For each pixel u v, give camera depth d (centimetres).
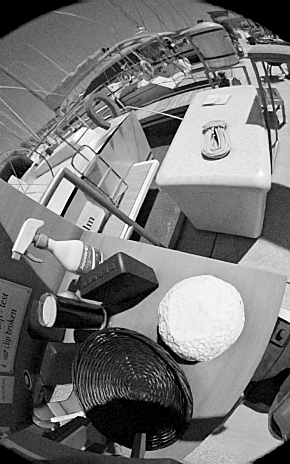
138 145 240.8
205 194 75.8
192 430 14.6
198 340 14.5
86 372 26.4
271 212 95.5
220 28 45.8
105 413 20.8
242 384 15.6
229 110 74.6
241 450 29.5
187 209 99.3
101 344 27.6
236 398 14.8
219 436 46.8
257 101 64.8
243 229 91.5
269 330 17.4
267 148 54.0
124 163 224.2
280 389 33.5
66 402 30.0
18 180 206.7
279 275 19.7
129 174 234.3
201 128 81.4
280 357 49.0
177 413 16.3
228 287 17.2
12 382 35.0
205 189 69.5
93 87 693.2
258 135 56.9
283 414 14.3
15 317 38.8
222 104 80.7
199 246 120.7
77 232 54.1
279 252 83.8
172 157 84.3
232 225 93.4
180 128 93.3
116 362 28.5
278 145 105.0
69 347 29.4
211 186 65.9
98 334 26.2
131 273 24.3
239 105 71.4
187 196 84.7
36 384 24.4
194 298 16.7
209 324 14.5
